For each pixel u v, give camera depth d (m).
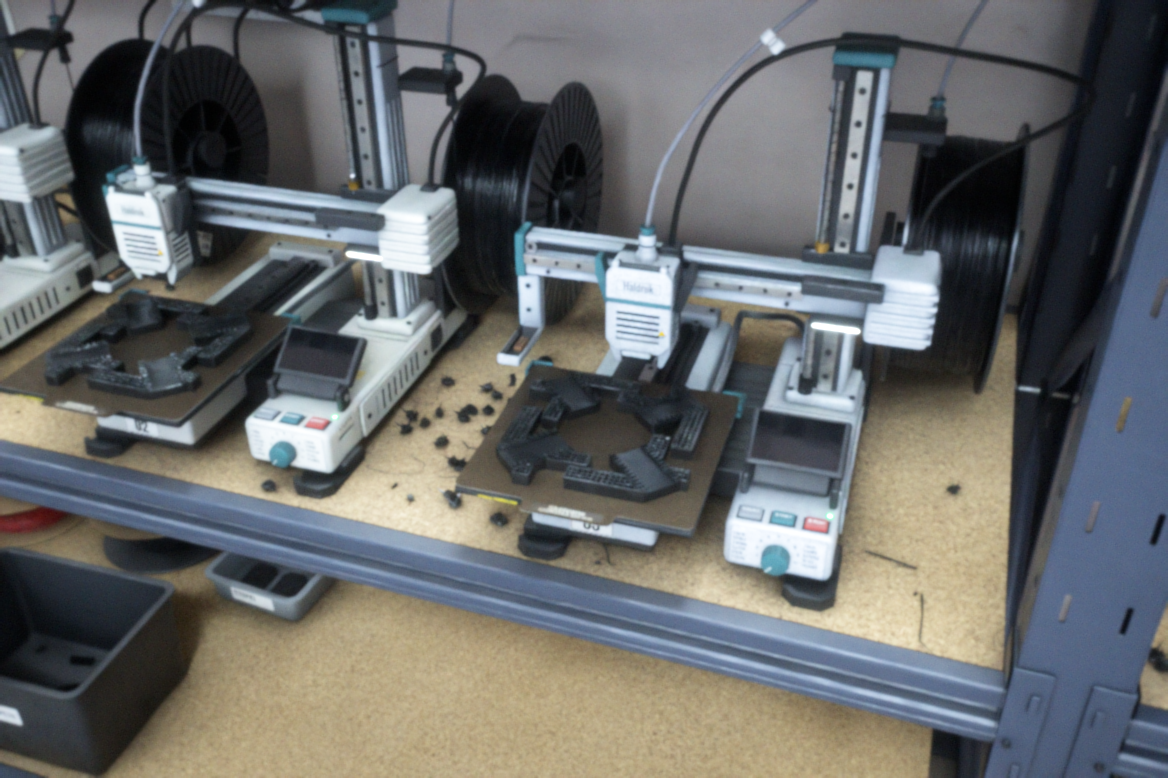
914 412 1.076
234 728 1.422
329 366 0.993
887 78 0.833
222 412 1.040
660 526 0.796
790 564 0.856
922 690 0.810
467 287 1.159
